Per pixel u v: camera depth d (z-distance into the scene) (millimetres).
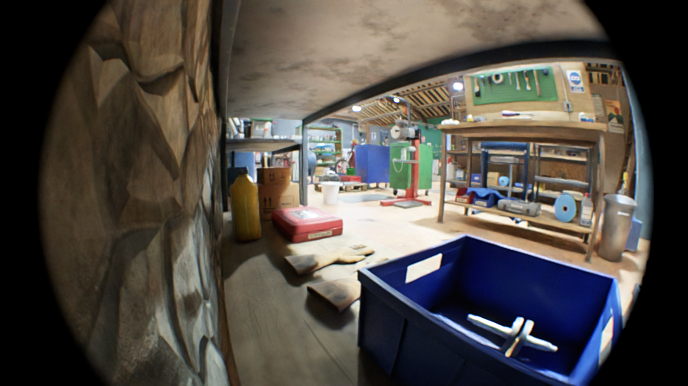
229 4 220
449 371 159
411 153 2720
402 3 297
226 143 1386
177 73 175
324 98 1036
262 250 767
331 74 719
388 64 615
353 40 472
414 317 206
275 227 1066
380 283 267
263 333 347
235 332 334
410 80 668
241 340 315
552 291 240
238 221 821
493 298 364
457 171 4282
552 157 2337
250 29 373
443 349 172
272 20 353
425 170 3378
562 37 189
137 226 100
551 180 1340
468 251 435
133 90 79
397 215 2186
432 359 183
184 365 103
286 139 1619
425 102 9171
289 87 842
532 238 1273
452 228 1695
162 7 69
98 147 50
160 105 141
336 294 471
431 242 1398
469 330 328
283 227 929
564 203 972
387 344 259
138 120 97
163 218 163
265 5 292
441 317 388
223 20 262
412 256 355
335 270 641
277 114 1353
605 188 1642
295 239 844
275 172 1205
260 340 326
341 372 267
